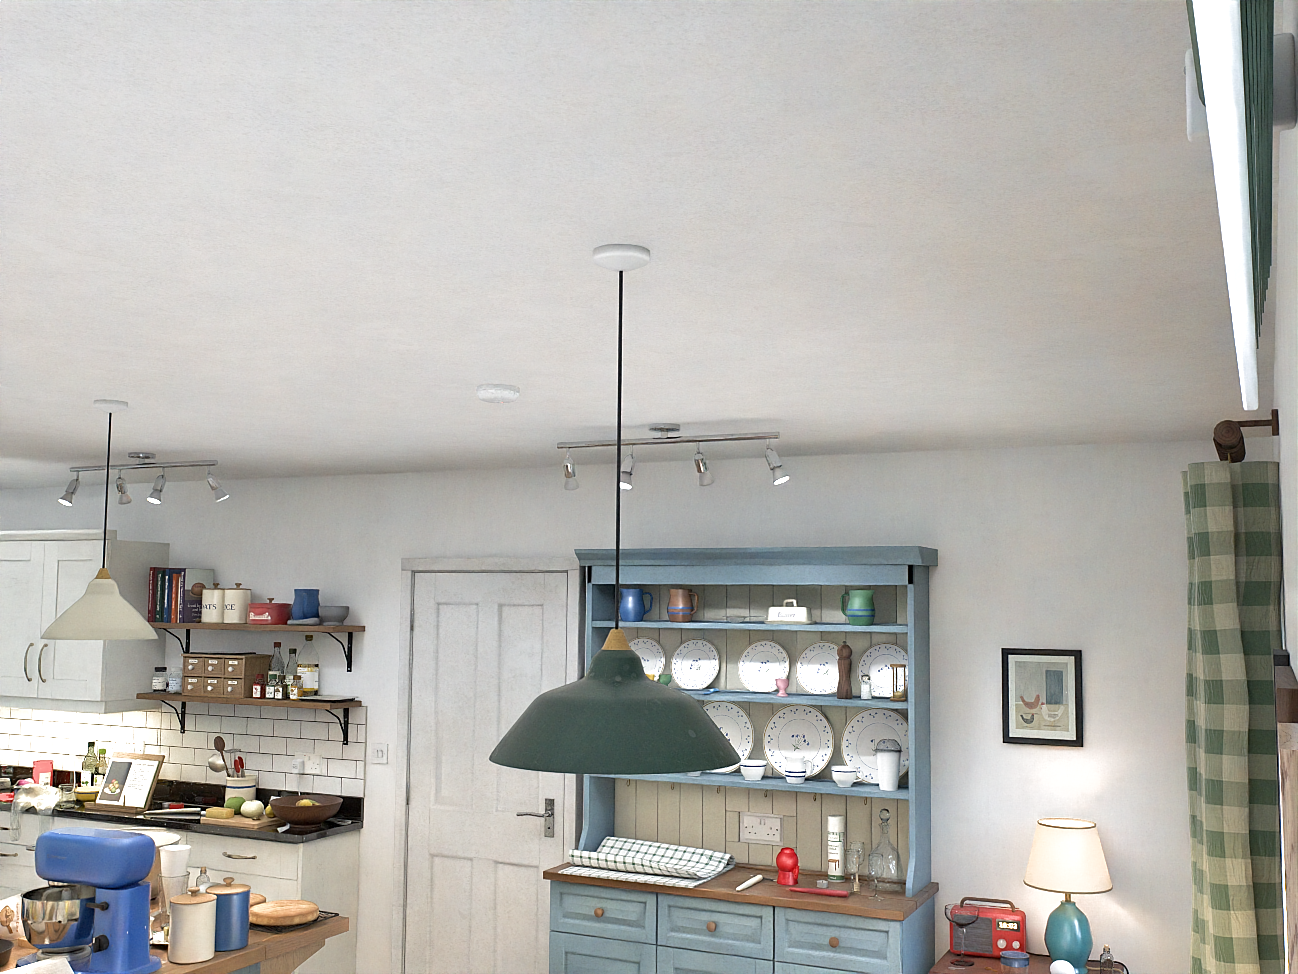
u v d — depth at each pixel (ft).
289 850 17.115
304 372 10.254
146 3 3.901
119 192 5.730
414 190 5.661
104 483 20.527
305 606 18.081
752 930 13.981
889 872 14.828
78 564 19.243
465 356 9.513
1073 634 14.232
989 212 5.898
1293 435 4.098
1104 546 14.167
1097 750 14.031
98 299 7.800
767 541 15.851
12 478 19.807
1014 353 9.196
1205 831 7.644
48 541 19.519
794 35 4.078
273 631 19.050
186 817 18.254
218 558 19.618
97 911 10.323
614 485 16.817
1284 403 5.598
